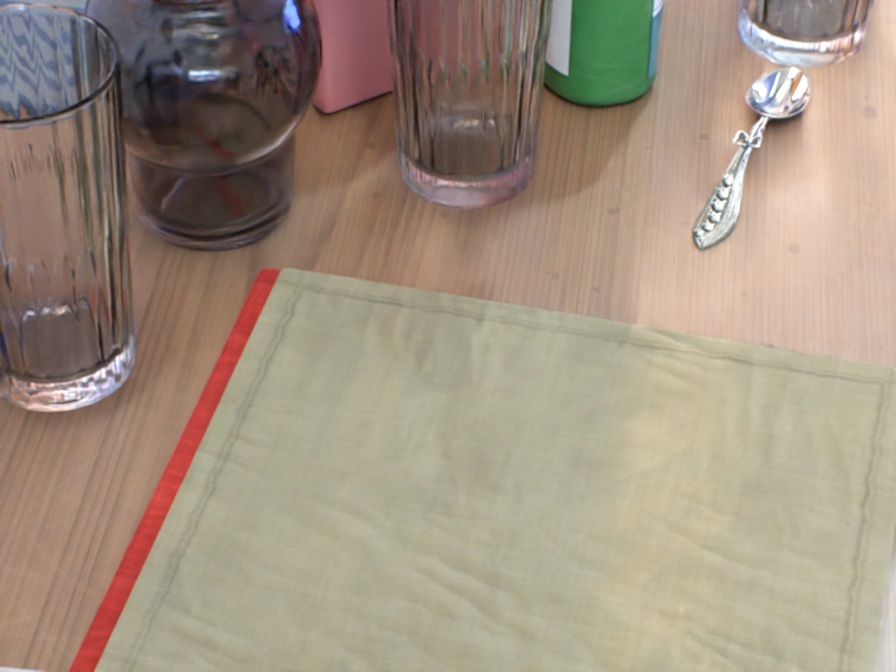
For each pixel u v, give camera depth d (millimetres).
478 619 758
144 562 778
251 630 754
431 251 908
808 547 783
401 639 752
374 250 909
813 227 921
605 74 965
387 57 973
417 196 935
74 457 820
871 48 1017
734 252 909
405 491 803
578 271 899
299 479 807
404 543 784
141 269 899
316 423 829
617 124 973
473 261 904
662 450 818
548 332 867
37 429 830
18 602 767
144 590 767
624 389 843
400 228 919
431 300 881
